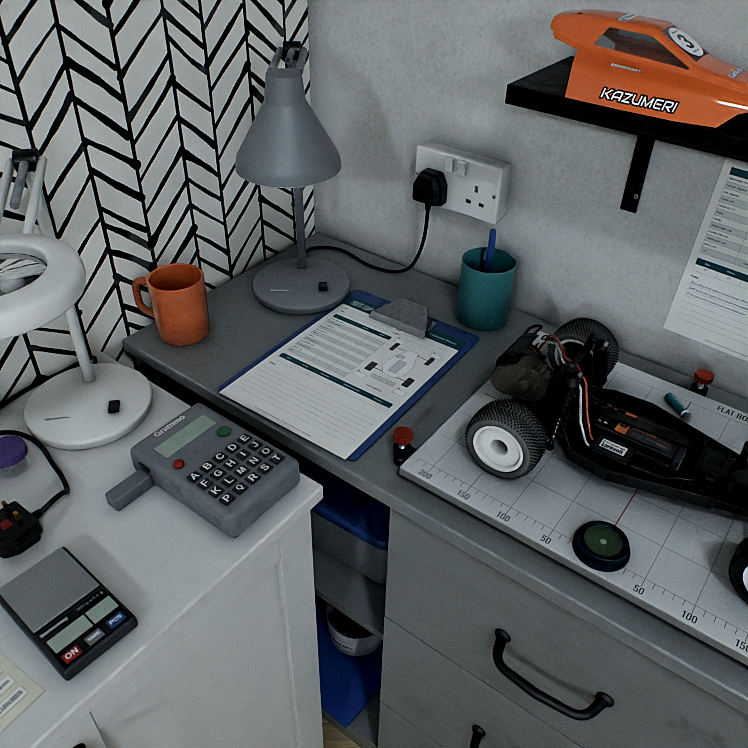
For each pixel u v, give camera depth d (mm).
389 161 1147
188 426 828
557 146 958
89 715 642
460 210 1066
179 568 719
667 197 901
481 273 1006
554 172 980
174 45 930
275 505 788
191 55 958
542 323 1085
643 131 715
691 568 699
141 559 727
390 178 1163
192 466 778
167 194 1020
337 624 1472
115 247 983
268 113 787
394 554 883
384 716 1147
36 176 708
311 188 1278
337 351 1012
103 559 725
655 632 671
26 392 932
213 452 796
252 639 864
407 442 813
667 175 887
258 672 914
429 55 1008
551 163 976
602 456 763
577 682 781
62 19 797
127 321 1052
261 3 1019
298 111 788
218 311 1094
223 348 1018
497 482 787
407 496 803
